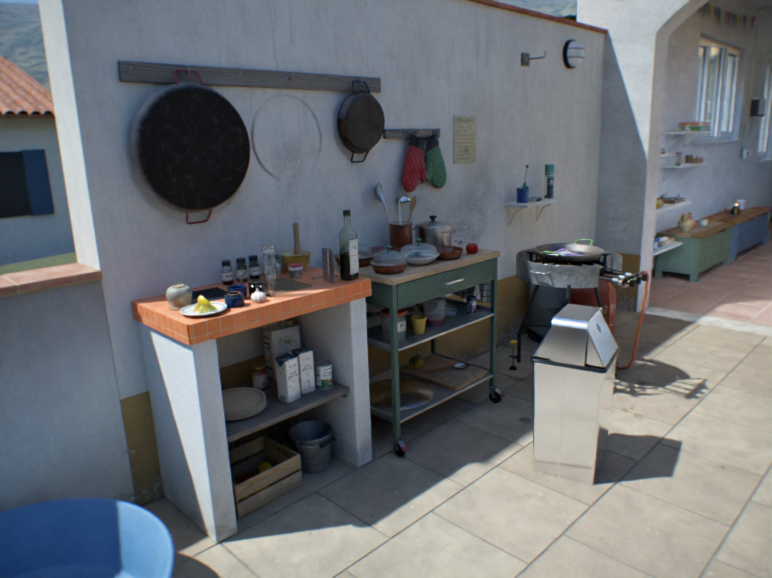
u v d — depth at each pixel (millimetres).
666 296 5230
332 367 2616
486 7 3467
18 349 1983
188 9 2218
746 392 3251
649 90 4383
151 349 2226
